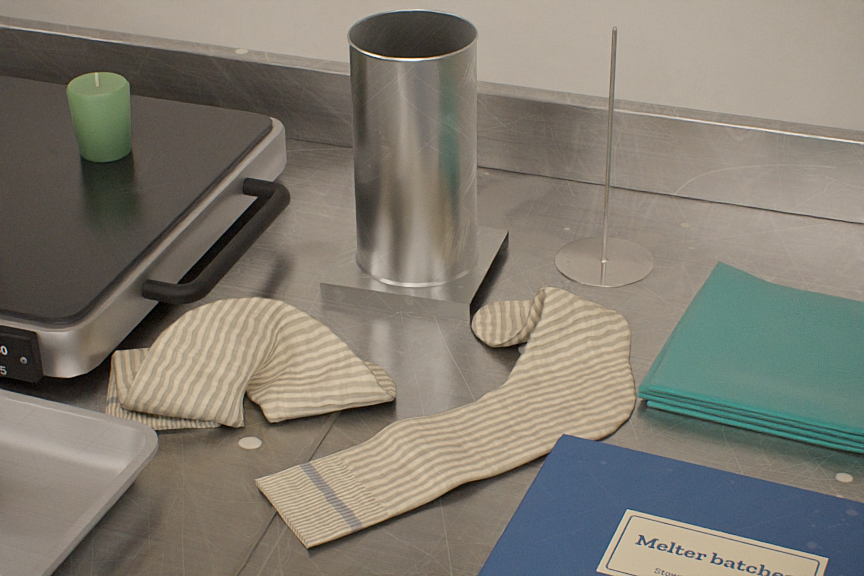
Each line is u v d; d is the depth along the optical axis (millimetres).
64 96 1206
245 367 933
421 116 981
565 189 1173
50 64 1288
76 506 874
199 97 1256
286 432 930
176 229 1044
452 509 870
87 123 1099
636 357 990
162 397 920
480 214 1144
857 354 972
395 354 996
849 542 820
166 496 883
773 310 1014
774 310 1014
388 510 863
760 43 1105
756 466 899
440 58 965
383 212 1019
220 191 1088
